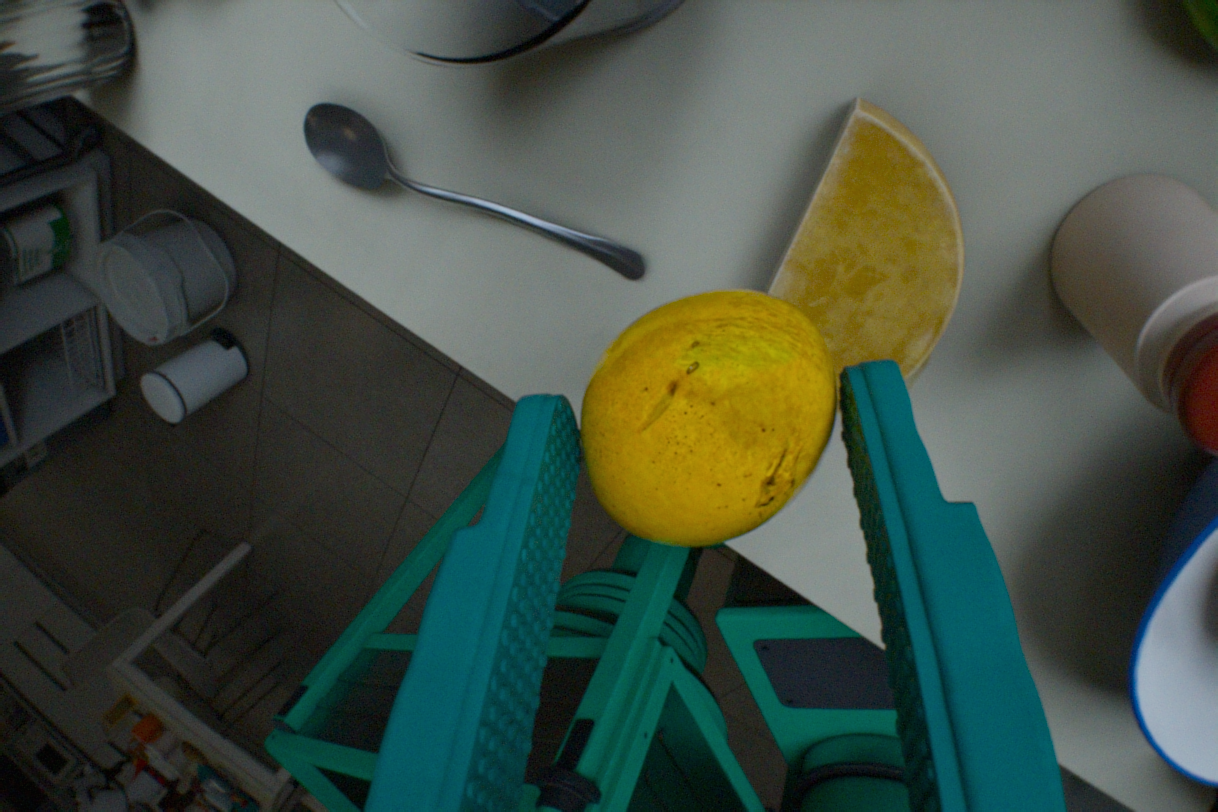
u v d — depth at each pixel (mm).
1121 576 284
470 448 1780
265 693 3484
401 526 2124
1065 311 236
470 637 107
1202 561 245
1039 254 229
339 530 2297
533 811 451
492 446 1742
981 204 229
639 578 612
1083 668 320
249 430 2178
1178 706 239
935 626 89
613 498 149
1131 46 182
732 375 123
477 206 297
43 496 3629
